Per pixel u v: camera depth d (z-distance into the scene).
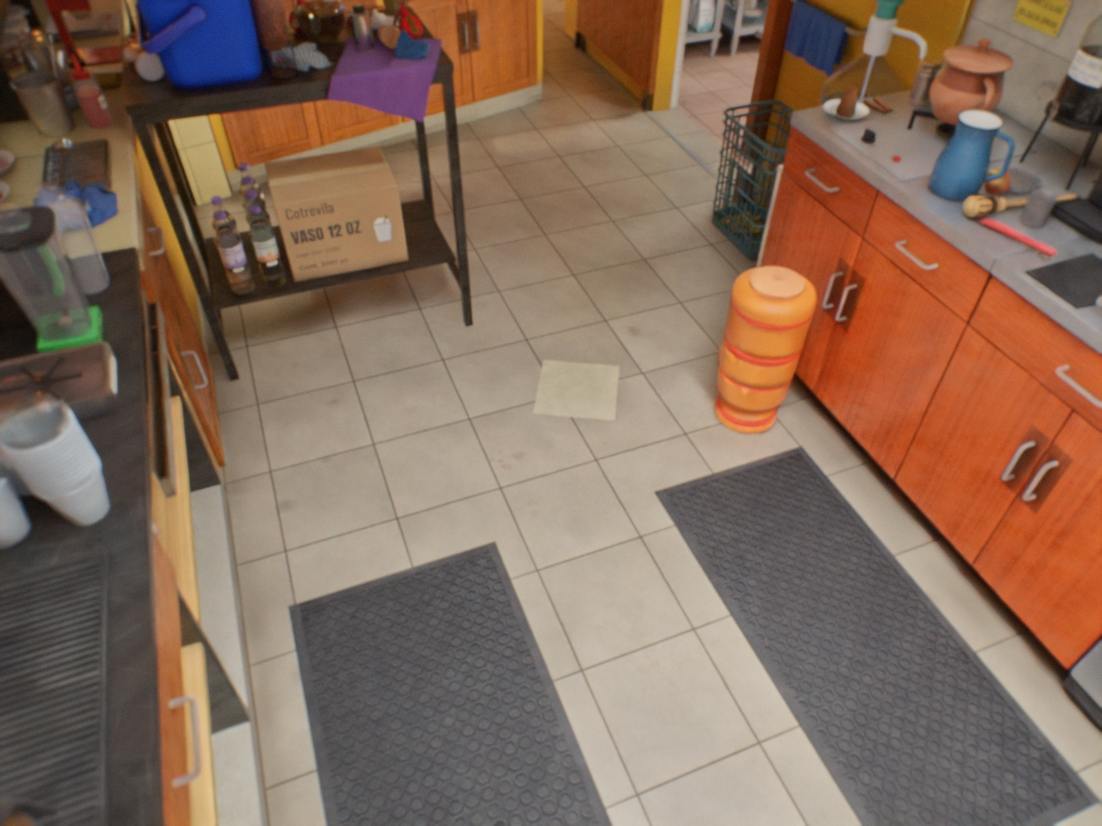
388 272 2.837
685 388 2.859
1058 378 1.806
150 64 2.232
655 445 2.657
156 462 1.443
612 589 2.256
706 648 2.131
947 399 2.137
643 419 2.743
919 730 1.981
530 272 3.358
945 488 2.230
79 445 1.192
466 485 2.521
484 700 2.017
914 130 2.330
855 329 2.416
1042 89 2.287
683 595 2.246
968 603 2.244
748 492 2.515
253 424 2.698
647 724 1.981
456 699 2.018
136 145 2.324
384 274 2.836
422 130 3.006
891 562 2.331
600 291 3.269
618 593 2.247
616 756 1.924
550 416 2.747
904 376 2.268
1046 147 2.269
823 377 2.628
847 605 2.230
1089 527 1.831
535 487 2.519
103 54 2.620
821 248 2.470
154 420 1.521
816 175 2.406
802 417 2.762
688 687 2.052
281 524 2.402
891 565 2.325
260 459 2.587
